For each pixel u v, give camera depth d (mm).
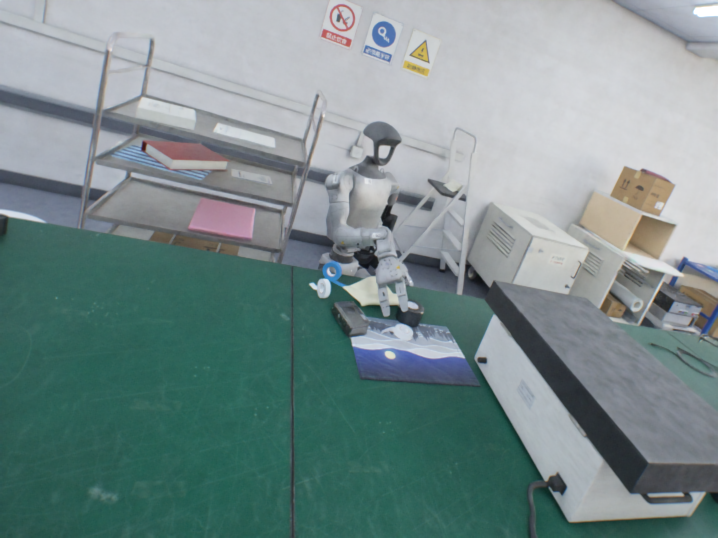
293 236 3353
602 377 885
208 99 2871
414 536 675
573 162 3857
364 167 1496
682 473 716
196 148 2229
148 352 839
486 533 721
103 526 550
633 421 772
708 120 4126
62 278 951
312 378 923
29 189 2735
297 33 2885
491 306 1177
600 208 3817
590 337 1054
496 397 1079
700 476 736
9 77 2540
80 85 2649
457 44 3208
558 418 866
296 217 3316
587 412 806
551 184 3872
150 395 751
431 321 1327
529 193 3839
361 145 3266
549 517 794
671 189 3458
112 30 2601
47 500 556
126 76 2700
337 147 3220
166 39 2692
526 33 3328
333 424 827
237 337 964
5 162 2677
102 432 662
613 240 3598
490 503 779
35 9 2456
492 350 1124
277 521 627
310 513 654
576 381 847
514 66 3392
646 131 3966
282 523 626
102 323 868
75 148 2755
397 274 1243
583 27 3443
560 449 843
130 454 645
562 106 3633
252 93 2919
